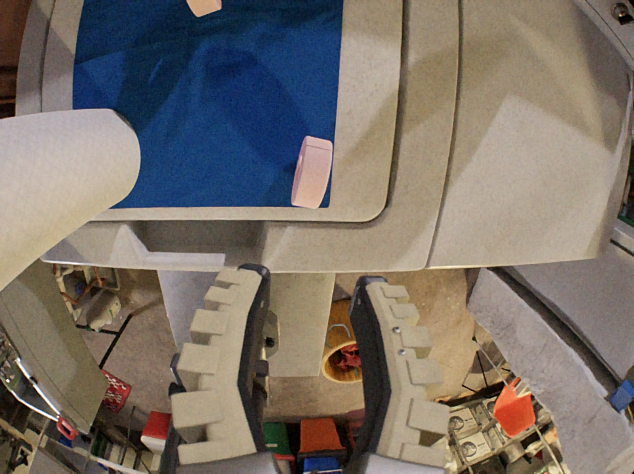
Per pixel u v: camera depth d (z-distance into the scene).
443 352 1.890
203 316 0.078
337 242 0.341
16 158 0.090
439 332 1.772
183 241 0.363
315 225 0.332
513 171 0.327
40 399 0.702
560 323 1.034
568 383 0.736
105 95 0.224
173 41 0.213
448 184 0.328
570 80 0.262
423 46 0.246
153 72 0.225
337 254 0.348
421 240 0.353
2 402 1.610
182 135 0.260
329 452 1.725
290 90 0.256
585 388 0.625
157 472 1.660
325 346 1.286
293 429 2.173
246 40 0.226
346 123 0.277
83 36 0.180
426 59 0.253
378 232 0.341
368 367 0.083
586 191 0.359
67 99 0.212
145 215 0.295
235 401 0.057
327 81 0.255
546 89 0.272
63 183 0.140
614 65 0.232
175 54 0.221
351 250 0.348
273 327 0.543
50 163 0.123
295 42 0.233
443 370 2.012
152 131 0.254
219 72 0.238
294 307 0.582
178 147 0.266
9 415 1.646
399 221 0.338
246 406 0.057
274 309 0.579
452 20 0.230
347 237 0.340
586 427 0.531
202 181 0.286
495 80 0.269
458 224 0.354
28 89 0.187
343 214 0.323
